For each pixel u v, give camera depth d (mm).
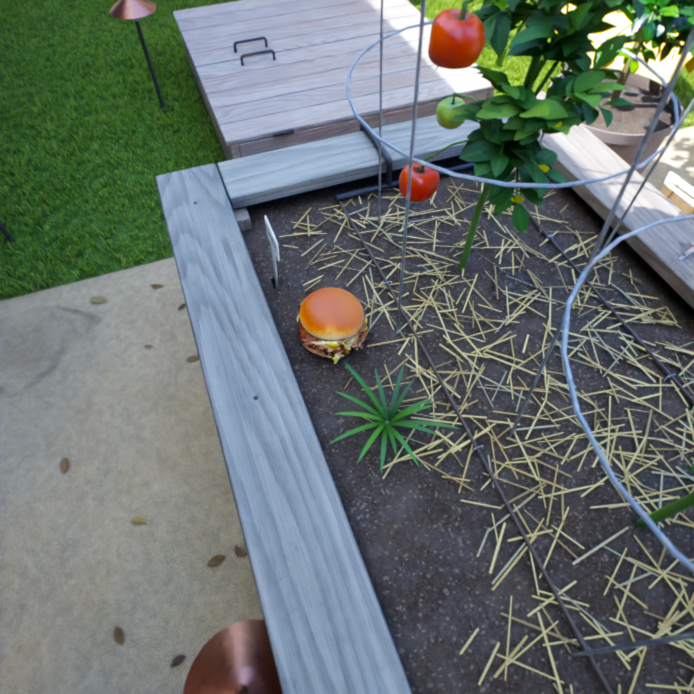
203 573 1217
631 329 956
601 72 699
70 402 1494
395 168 1198
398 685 585
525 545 740
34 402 1495
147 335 1636
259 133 1877
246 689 669
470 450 820
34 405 1489
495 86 721
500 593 703
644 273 1054
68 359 1584
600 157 1175
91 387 1523
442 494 785
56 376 1547
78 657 1118
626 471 796
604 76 688
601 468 806
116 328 1654
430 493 787
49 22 2967
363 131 1245
